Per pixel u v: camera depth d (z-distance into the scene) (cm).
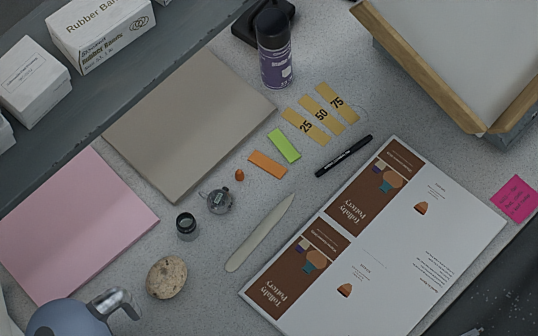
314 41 244.7
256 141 232.8
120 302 194.4
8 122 178.9
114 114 186.6
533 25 225.6
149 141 231.9
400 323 210.6
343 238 219.9
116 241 221.2
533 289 308.0
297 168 229.4
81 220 223.7
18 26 195.7
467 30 222.8
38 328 188.3
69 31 187.2
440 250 217.9
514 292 307.8
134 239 221.4
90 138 185.3
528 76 224.3
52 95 184.5
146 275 218.3
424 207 222.7
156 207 225.7
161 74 190.3
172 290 212.0
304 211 224.5
